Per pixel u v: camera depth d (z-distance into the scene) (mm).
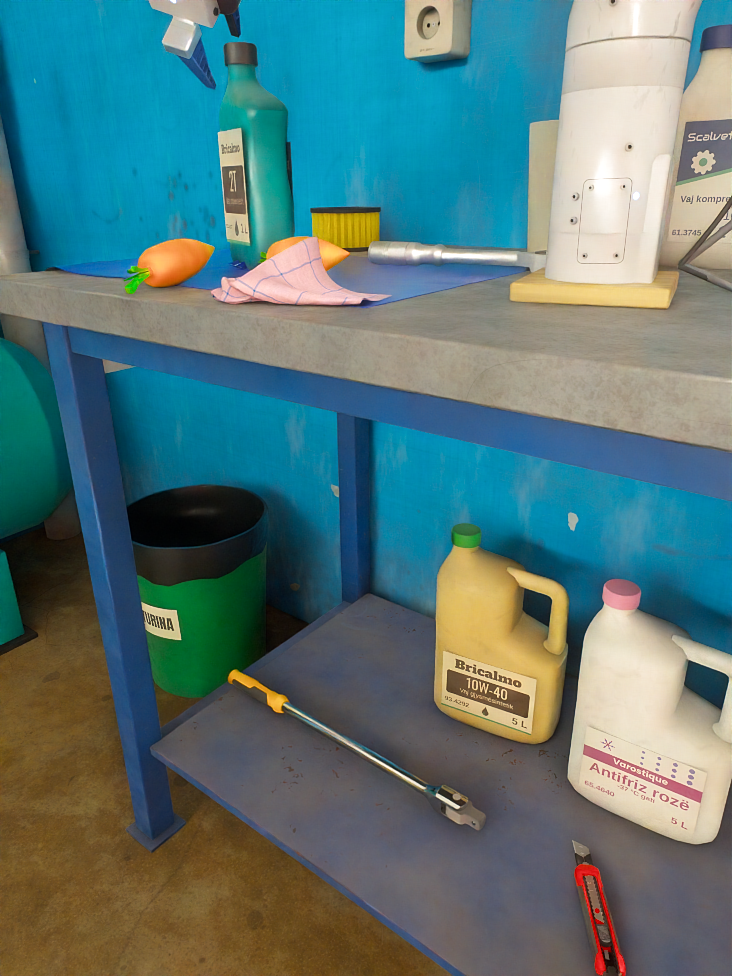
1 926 1020
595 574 1181
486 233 1108
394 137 1153
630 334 469
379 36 1114
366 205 1227
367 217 1051
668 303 553
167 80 1421
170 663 1429
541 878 871
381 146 1173
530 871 880
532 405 436
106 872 1095
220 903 1045
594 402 411
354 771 1030
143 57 1441
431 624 1368
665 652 855
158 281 692
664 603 1122
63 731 1377
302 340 537
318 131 1239
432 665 1253
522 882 866
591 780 953
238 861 1109
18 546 2085
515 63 1002
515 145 1037
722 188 765
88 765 1295
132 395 1854
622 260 575
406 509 1393
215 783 1013
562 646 1029
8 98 1769
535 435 492
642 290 556
